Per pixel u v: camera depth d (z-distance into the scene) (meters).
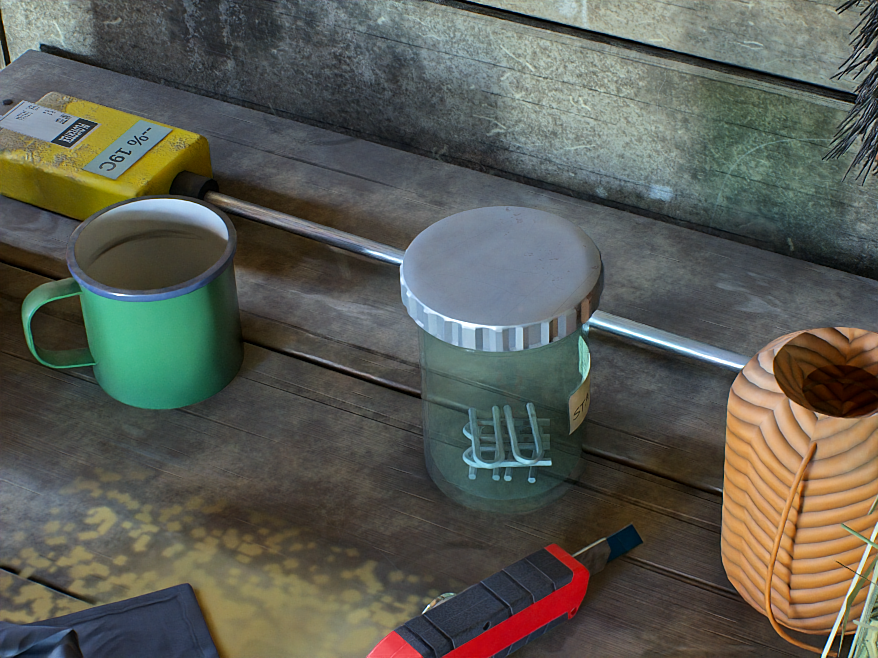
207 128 1.326
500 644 0.958
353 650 0.977
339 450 1.086
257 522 1.047
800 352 0.952
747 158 1.188
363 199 1.260
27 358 1.155
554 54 1.212
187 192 1.228
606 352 1.139
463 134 1.281
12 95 1.366
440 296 0.979
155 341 1.086
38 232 1.246
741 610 0.988
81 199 1.237
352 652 0.976
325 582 1.013
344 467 1.076
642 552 1.020
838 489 0.910
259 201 1.262
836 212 1.179
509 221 1.023
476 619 0.942
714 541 1.024
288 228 1.208
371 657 0.930
